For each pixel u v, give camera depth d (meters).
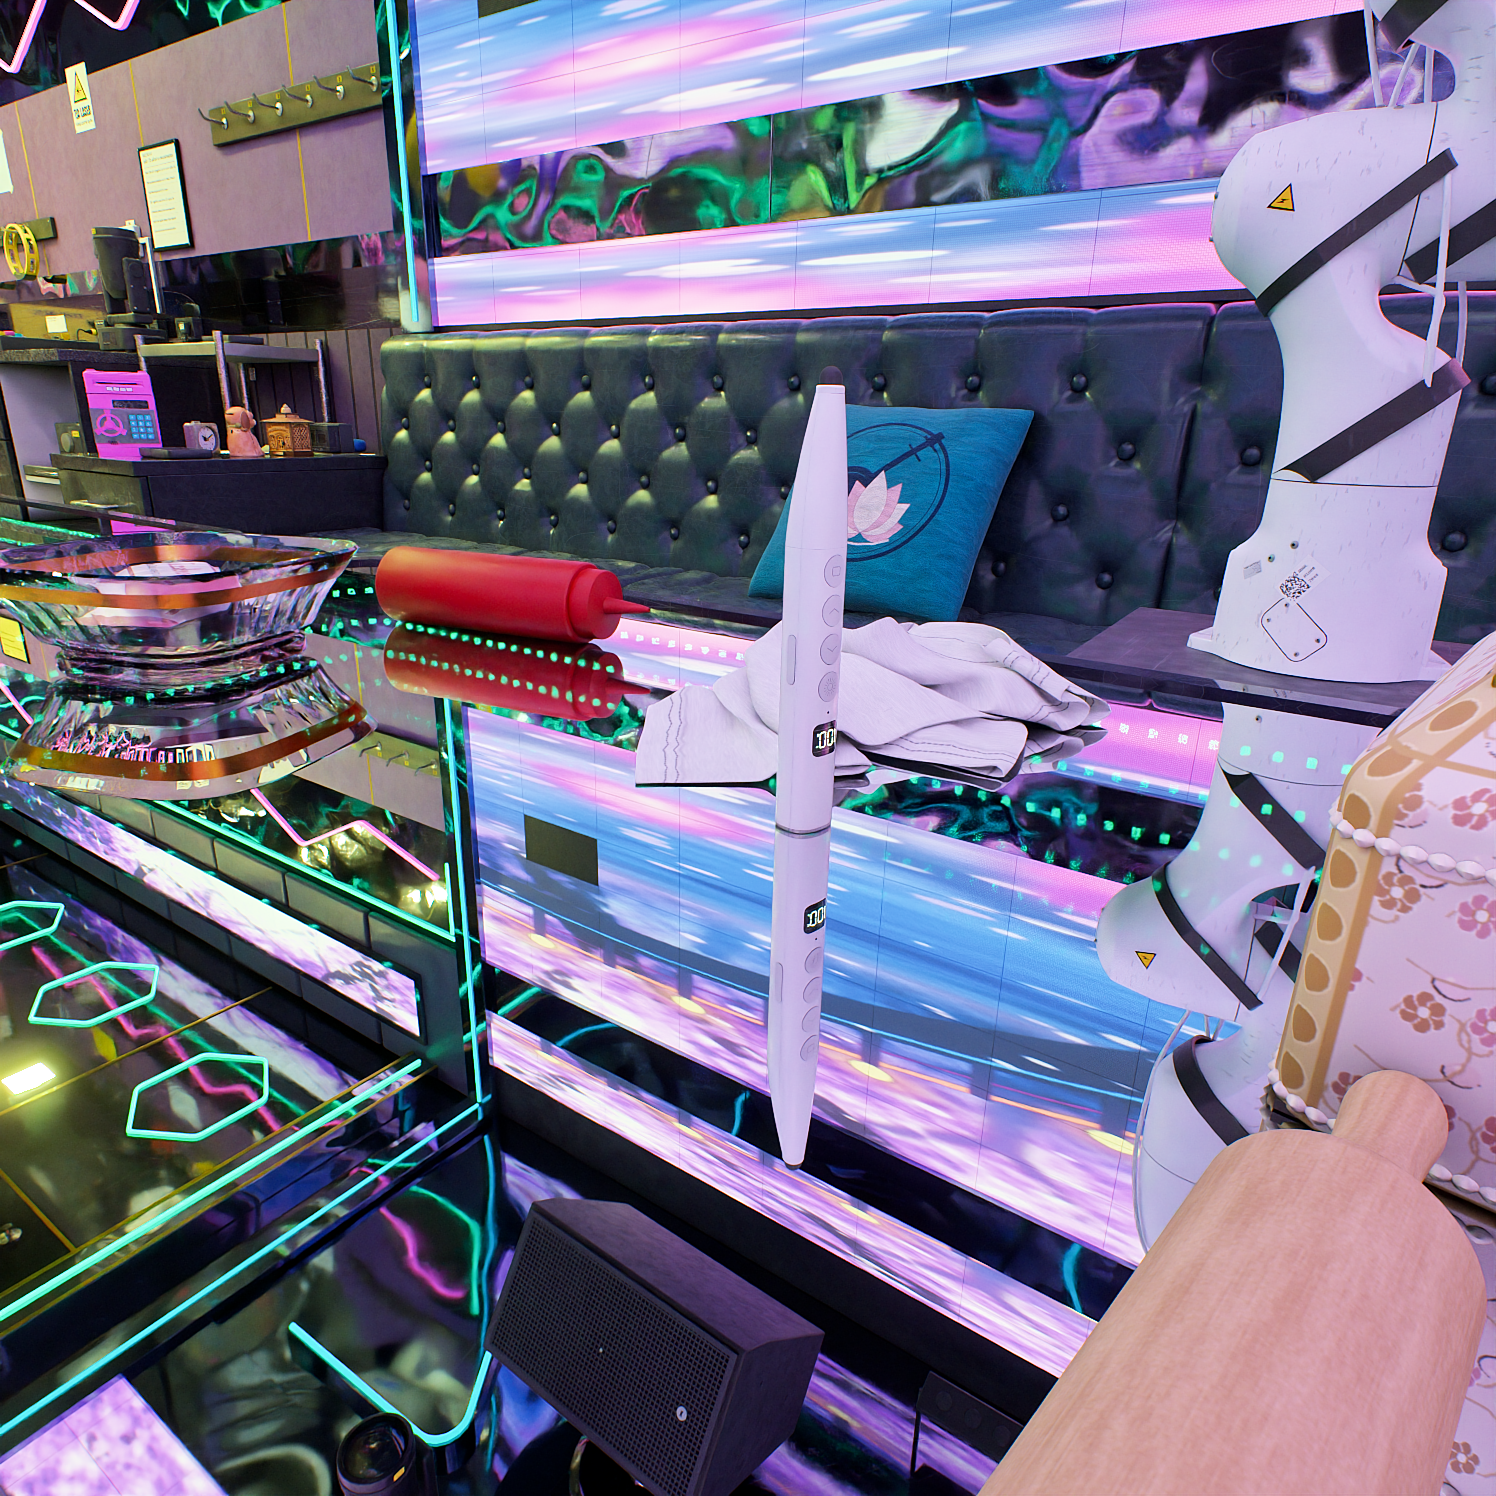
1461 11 0.590
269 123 2.915
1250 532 1.569
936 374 1.819
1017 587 1.803
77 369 3.034
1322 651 0.724
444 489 2.652
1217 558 1.606
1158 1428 0.111
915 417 1.761
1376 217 0.645
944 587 1.639
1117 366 1.638
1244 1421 0.111
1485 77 0.600
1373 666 0.719
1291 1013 0.224
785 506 1.861
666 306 2.309
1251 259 0.703
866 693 0.480
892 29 1.857
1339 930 0.206
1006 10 1.738
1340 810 0.207
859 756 0.434
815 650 0.345
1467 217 0.630
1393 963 0.198
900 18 1.844
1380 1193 0.146
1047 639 1.574
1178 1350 0.121
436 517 2.691
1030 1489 0.108
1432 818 0.188
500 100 2.432
